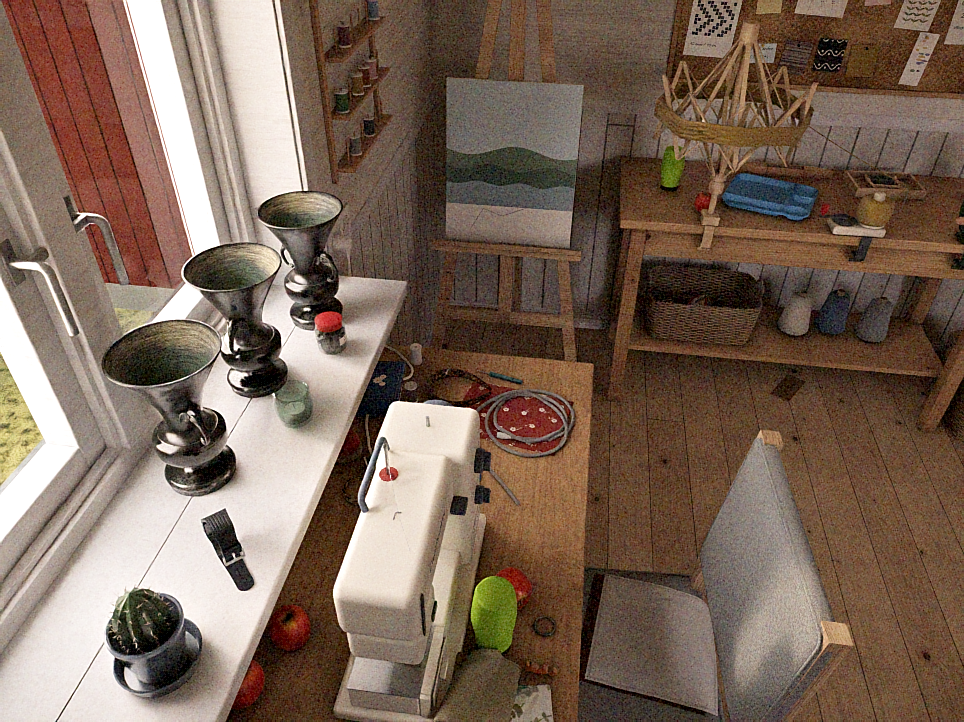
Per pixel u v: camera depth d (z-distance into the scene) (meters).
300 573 1.283
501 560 1.309
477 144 2.223
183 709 0.891
